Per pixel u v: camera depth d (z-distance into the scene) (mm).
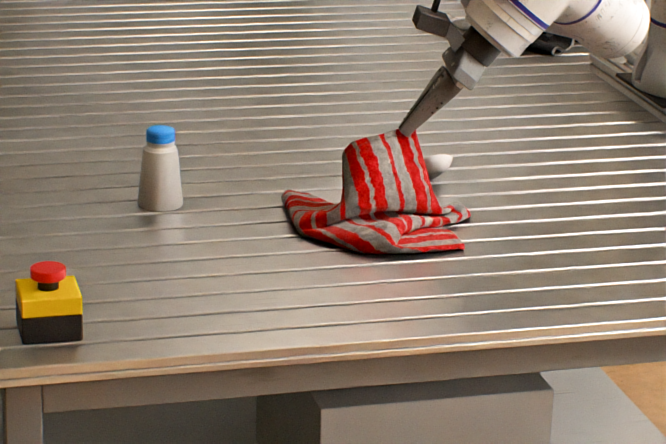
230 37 3489
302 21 3621
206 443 3344
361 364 2213
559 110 3113
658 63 3071
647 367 4288
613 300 2341
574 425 3460
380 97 3150
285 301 2303
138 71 3256
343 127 2985
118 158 2802
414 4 3792
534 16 2450
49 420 3409
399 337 2211
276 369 2186
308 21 3623
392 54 3413
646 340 2304
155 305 2278
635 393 4155
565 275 2415
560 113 3097
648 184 2772
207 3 3741
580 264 2454
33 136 2888
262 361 2167
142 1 3731
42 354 2133
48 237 2483
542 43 3448
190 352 2152
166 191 2583
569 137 2979
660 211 2658
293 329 2223
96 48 3385
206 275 2378
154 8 3680
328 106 3091
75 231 2507
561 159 2867
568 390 3602
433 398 2935
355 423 2909
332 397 2926
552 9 2456
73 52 3354
